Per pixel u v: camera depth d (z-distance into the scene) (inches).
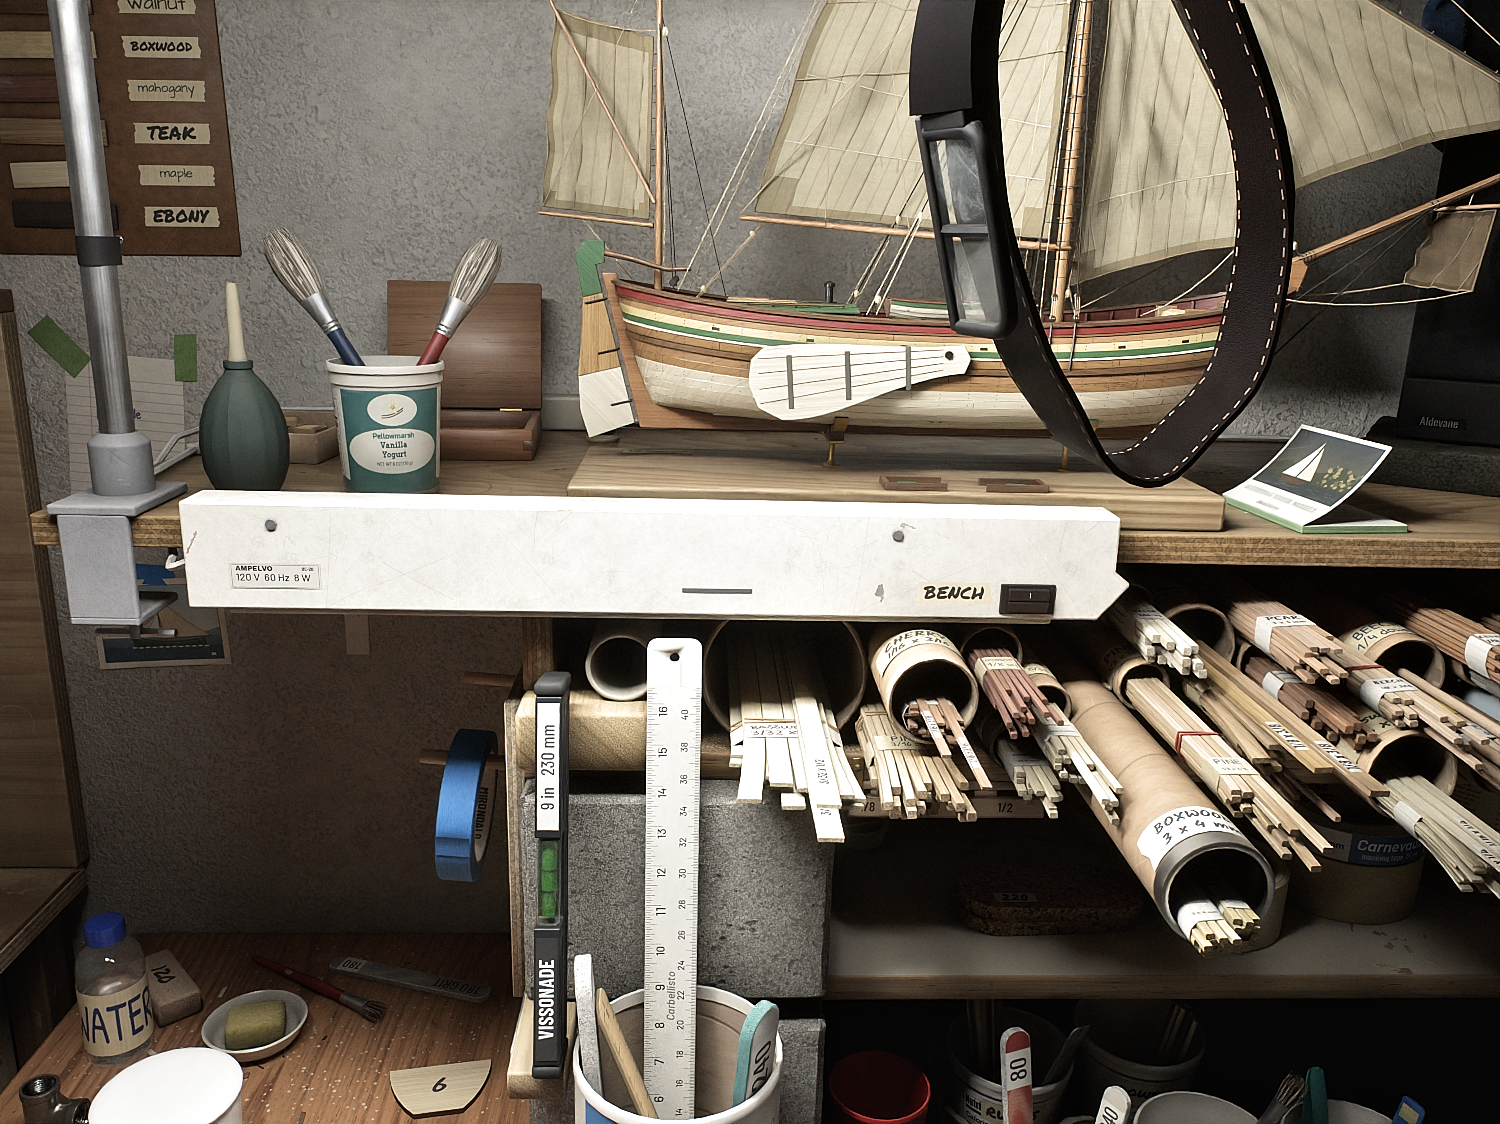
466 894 45.40
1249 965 31.24
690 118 38.16
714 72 37.82
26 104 37.01
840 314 28.04
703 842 27.87
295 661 42.56
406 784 44.05
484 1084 37.27
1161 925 32.74
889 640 26.72
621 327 28.85
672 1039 28.13
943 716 24.81
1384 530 28.14
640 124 28.56
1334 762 22.74
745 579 25.88
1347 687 27.30
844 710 28.76
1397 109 29.30
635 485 26.91
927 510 26.11
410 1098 36.46
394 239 38.77
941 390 27.41
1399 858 32.82
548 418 39.47
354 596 25.60
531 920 28.25
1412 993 31.17
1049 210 28.74
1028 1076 29.67
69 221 37.89
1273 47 28.63
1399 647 30.68
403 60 37.32
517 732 26.86
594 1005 25.74
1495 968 31.43
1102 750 24.87
